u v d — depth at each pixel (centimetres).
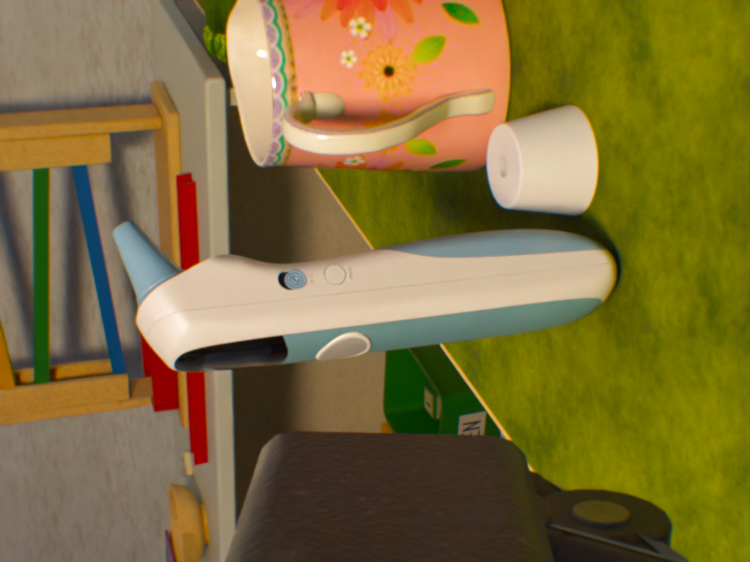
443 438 6.1
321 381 166.0
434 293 35.0
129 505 169.2
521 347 45.7
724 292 32.0
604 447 39.9
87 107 139.5
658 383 35.9
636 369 37.1
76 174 126.7
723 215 31.6
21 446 159.4
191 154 117.4
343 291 34.4
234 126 143.9
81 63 136.8
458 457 5.8
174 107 123.8
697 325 33.4
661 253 34.9
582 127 38.1
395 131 40.3
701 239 32.7
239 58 49.2
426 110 41.6
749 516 32.0
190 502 137.4
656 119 34.3
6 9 131.5
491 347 48.7
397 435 6.1
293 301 33.9
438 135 44.3
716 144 31.5
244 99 48.6
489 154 40.1
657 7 33.5
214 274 33.7
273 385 164.0
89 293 151.2
